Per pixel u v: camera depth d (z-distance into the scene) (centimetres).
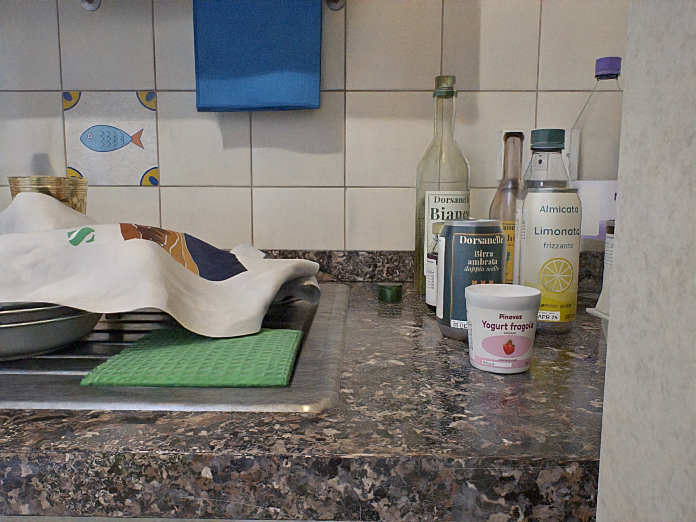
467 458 30.4
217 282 56.9
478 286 48.2
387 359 47.9
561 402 38.2
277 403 36.8
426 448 31.2
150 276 47.3
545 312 56.2
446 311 54.0
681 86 16.4
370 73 87.9
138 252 49.2
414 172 89.7
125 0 87.4
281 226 91.2
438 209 75.5
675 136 16.7
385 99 88.4
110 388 39.8
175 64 88.4
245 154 89.9
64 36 88.3
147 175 90.7
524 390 40.5
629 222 19.5
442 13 86.7
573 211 55.0
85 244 49.8
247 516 31.1
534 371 44.9
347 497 30.8
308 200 90.6
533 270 56.4
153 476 30.9
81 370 45.0
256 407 36.5
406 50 87.4
